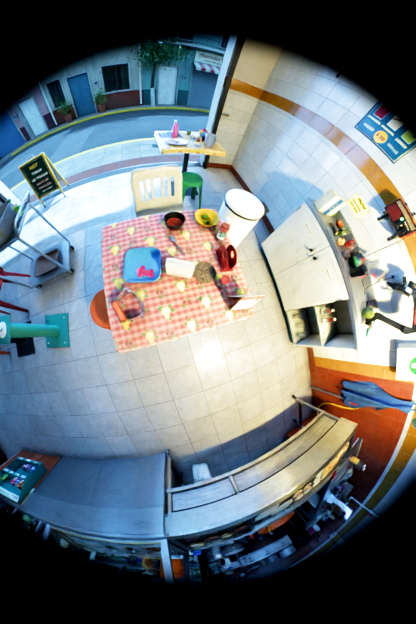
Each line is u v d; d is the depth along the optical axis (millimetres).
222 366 1338
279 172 1098
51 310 1088
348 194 569
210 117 910
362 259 630
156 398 1181
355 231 666
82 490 428
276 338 1492
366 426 590
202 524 278
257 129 916
